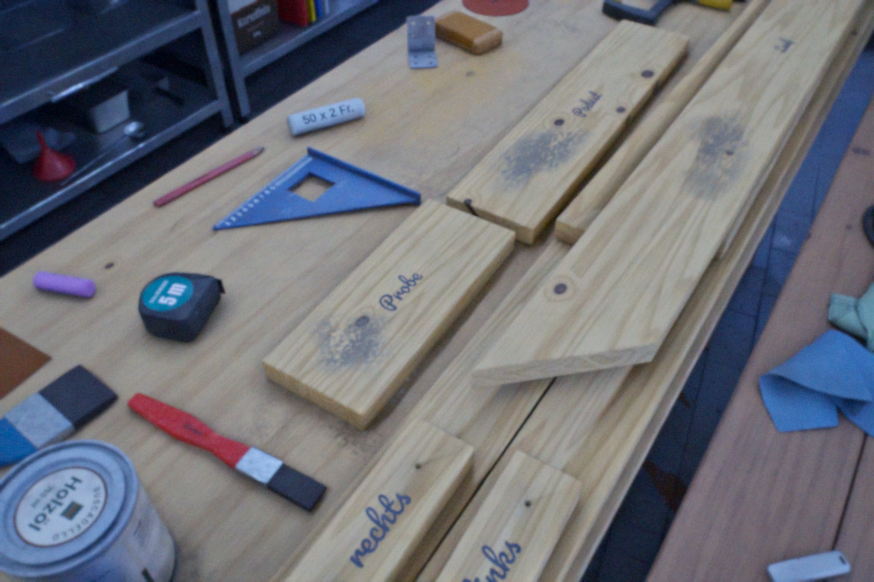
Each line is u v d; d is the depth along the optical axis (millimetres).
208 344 739
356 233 865
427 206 859
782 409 719
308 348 701
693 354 733
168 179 940
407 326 722
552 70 1152
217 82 2314
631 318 658
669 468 1547
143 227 871
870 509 644
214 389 698
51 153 2023
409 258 794
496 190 882
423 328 720
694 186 800
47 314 768
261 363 722
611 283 690
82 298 785
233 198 912
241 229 869
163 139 2222
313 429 666
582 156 935
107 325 757
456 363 688
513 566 520
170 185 931
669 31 1193
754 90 951
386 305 742
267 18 2482
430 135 1017
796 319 808
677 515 641
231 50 2309
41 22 2066
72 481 499
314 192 922
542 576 542
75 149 2144
